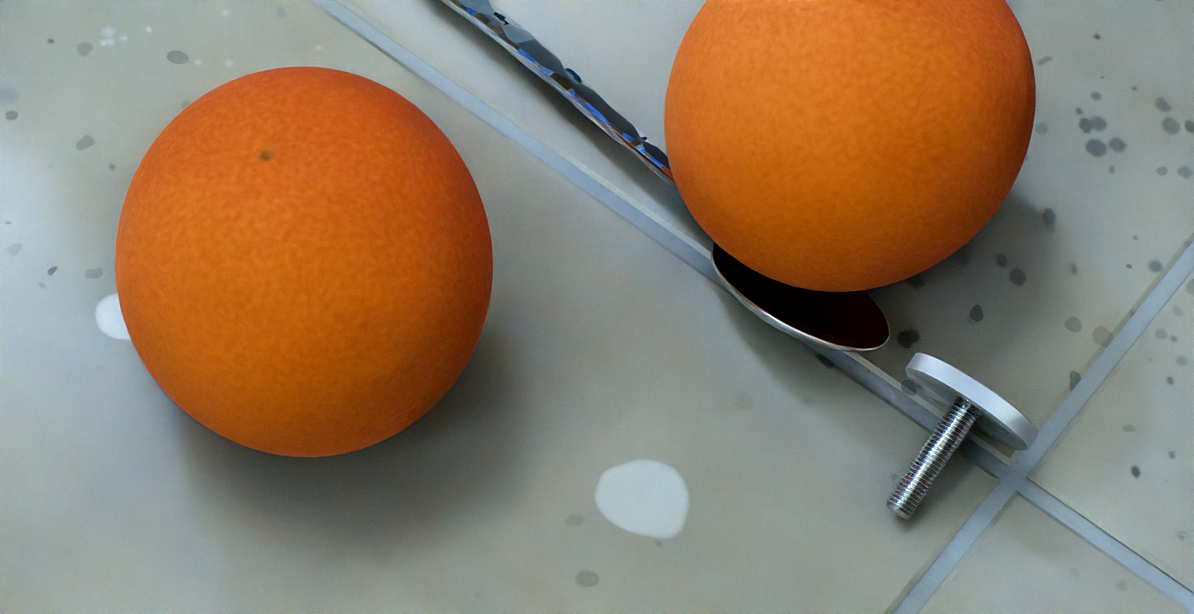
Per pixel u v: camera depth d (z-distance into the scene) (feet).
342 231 1.613
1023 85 1.771
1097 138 2.006
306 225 1.612
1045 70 2.039
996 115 1.748
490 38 2.019
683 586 1.776
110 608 1.739
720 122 1.772
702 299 1.902
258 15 2.015
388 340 1.637
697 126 1.792
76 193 1.915
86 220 1.903
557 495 1.807
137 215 1.669
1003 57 1.758
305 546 1.773
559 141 1.971
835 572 1.789
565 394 1.851
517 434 1.831
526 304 1.889
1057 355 1.898
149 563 1.758
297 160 1.634
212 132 1.657
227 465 1.802
